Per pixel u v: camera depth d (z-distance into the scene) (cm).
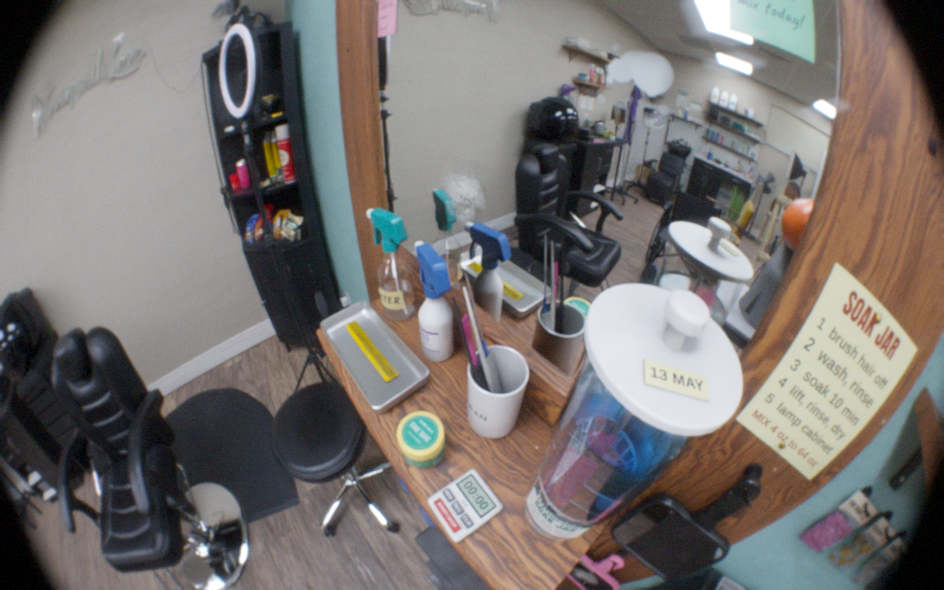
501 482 38.1
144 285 104.9
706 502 24.4
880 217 5.2
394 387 49.9
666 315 15.2
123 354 53.7
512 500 36.0
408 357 54.2
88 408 39.7
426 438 38.1
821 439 11.6
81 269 64.5
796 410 14.3
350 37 48.9
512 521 33.7
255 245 133.9
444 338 51.8
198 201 116.8
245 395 146.0
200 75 85.7
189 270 126.6
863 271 7.5
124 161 71.6
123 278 91.8
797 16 5.4
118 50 38.0
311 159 124.6
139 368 112.4
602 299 19.6
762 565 19.3
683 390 13.3
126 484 44.5
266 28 73.8
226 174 120.2
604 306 19.0
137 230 92.1
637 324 17.7
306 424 82.6
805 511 14.4
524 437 43.6
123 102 56.6
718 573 25.2
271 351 175.6
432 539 74.0
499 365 45.4
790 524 16.2
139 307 105.2
